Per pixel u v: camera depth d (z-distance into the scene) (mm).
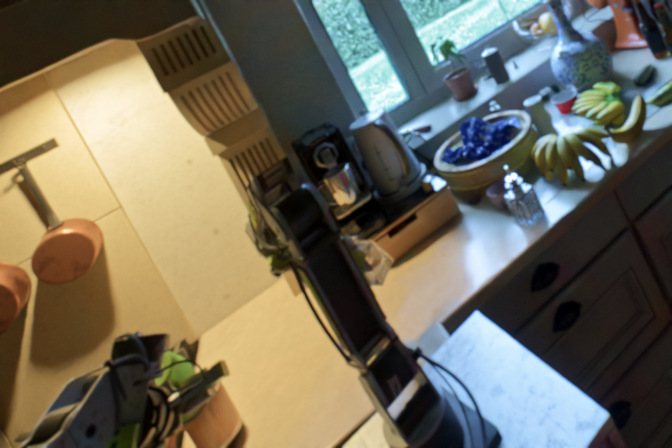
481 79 2034
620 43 1909
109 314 1275
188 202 1389
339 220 1276
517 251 1055
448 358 821
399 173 1363
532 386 699
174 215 1373
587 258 1131
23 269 1209
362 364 629
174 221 1371
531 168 1364
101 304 1271
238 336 1262
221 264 1403
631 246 1170
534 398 681
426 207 1285
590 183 1167
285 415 920
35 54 814
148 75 1388
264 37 1519
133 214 1336
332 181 1206
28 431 1188
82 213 1278
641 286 1171
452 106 1867
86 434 533
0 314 1128
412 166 1393
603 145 1203
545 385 691
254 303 1387
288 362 1065
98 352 1257
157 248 1348
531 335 1043
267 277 1444
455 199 1409
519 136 1378
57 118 1281
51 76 1302
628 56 1831
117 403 548
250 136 1316
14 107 1249
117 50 1366
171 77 1033
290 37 1549
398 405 669
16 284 1158
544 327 1057
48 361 1217
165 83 1027
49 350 1220
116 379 558
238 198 1439
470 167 1338
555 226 1085
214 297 1387
